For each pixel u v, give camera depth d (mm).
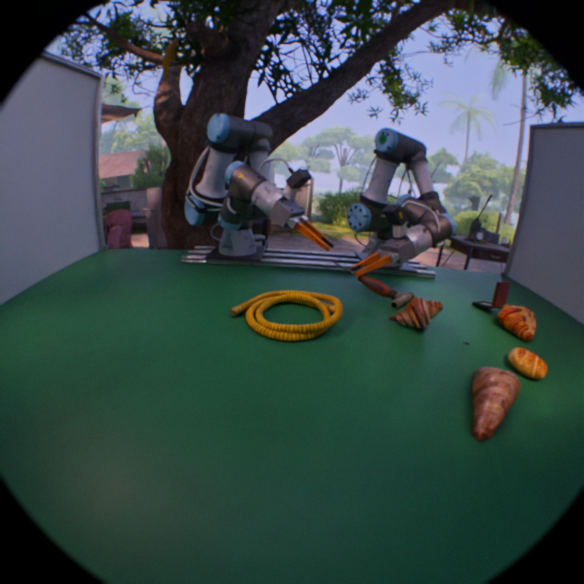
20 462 136
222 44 967
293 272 766
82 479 158
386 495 193
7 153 341
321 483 208
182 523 153
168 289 592
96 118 668
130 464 194
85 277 622
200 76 1190
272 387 332
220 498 184
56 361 300
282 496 193
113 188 5408
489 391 267
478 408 264
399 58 4706
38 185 500
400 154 603
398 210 485
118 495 159
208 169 601
